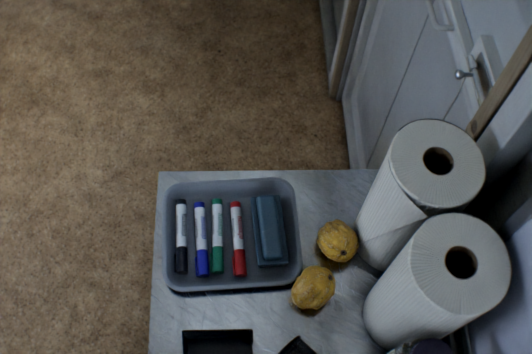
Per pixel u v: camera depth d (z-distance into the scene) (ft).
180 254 2.883
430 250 2.069
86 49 7.353
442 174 2.396
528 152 2.383
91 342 5.486
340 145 6.784
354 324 2.821
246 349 2.732
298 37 7.608
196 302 2.840
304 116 6.966
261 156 6.656
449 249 2.074
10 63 7.195
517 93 2.166
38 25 7.548
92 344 5.477
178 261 2.868
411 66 4.358
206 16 7.728
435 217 2.137
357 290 2.911
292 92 7.140
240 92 7.101
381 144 5.390
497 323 2.255
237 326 2.790
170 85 7.108
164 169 6.510
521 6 2.515
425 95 4.032
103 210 6.215
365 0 5.485
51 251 5.940
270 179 3.129
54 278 5.793
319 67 7.364
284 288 2.900
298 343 2.533
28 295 5.680
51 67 7.182
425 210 2.218
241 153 6.664
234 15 7.759
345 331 2.801
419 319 2.158
